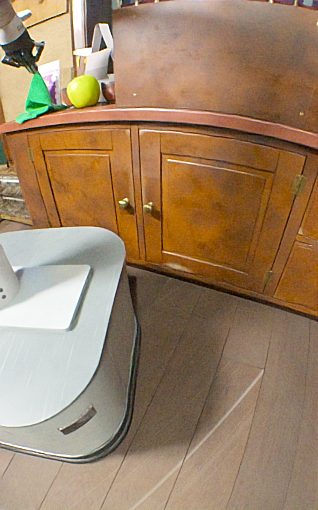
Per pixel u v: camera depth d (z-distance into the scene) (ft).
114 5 1.847
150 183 1.962
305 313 2.585
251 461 1.698
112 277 1.477
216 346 2.359
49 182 2.262
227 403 2.005
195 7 0.858
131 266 3.015
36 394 0.987
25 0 1.380
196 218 2.084
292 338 2.448
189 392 2.057
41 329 1.190
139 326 2.376
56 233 1.785
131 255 2.667
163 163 1.811
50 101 1.652
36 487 1.447
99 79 1.919
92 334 1.212
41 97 1.575
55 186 2.284
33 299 1.299
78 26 1.786
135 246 2.552
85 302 1.343
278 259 2.081
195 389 2.077
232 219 1.974
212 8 0.844
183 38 1.047
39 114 1.652
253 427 1.875
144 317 2.541
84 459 1.574
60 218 2.628
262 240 2.007
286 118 1.276
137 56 1.201
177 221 2.170
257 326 2.530
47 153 2.011
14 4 1.404
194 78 1.254
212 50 1.074
